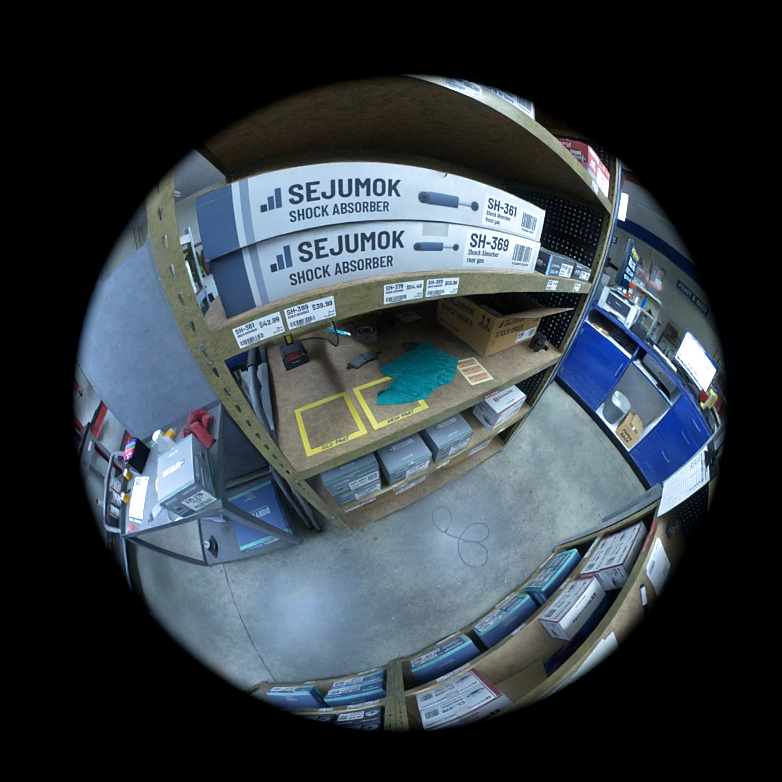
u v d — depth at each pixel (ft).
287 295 0.795
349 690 1.165
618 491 3.973
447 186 0.688
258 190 0.402
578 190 1.118
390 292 0.971
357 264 0.850
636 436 4.064
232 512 1.558
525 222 0.996
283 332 0.846
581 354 5.398
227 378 0.815
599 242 1.510
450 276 1.051
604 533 2.123
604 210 1.134
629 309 3.343
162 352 1.747
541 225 1.055
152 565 1.918
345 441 1.794
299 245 0.668
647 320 6.081
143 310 1.227
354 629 2.477
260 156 0.839
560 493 4.226
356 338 2.781
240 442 3.581
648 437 3.600
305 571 3.167
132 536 0.841
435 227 0.852
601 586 1.372
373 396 2.129
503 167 1.448
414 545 3.680
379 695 1.067
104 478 1.855
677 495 0.881
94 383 0.888
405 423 1.934
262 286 0.707
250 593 2.585
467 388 2.239
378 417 1.968
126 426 1.702
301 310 0.822
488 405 3.326
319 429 1.860
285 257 0.675
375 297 0.956
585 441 5.192
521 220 0.974
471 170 1.915
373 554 3.537
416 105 0.431
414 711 0.663
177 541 2.763
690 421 2.046
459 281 1.100
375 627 2.540
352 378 2.285
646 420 4.135
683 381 2.361
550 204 1.833
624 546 1.370
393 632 2.481
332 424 1.901
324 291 0.824
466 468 4.508
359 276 0.897
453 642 2.089
